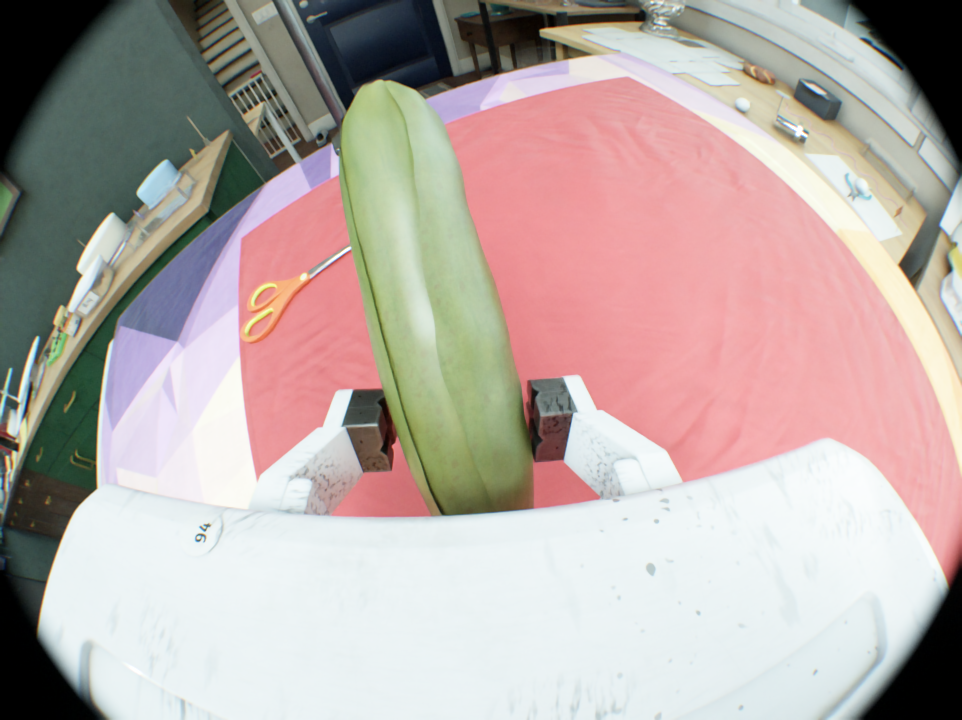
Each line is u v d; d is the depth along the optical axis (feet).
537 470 0.760
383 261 0.247
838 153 1.289
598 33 2.360
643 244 0.942
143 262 1.590
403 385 0.257
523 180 1.133
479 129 1.330
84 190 1.538
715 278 0.857
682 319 0.830
